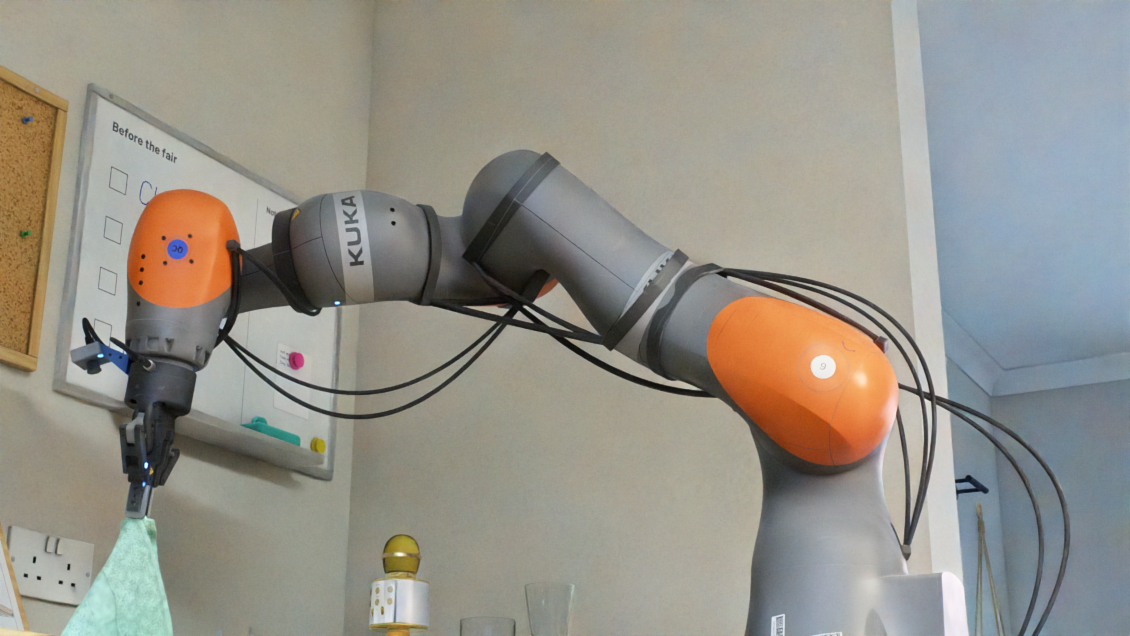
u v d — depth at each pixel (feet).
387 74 9.617
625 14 8.842
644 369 8.105
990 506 21.526
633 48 8.745
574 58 8.931
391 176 9.357
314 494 8.533
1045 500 21.704
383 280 6.021
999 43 13.402
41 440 6.905
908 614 5.329
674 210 8.298
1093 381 21.822
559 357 8.386
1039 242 17.690
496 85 9.159
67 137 7.335
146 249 5.870
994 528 21.527
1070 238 17.572
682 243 8.214
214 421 7.549
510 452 8.363
